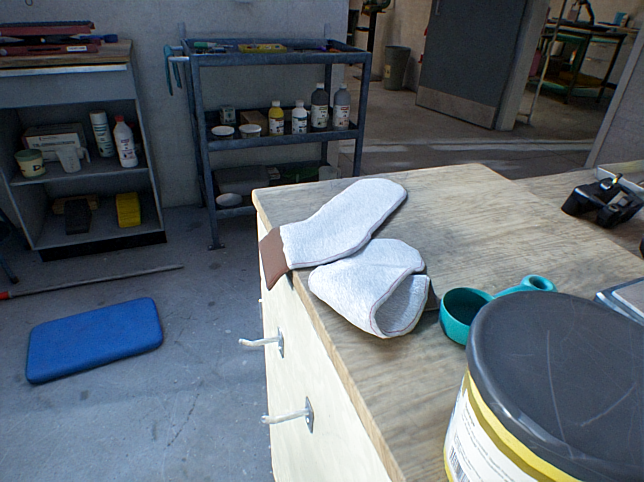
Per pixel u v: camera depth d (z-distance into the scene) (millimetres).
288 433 638
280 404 664
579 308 229
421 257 443
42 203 1853
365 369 316
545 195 748
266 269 445
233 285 1698
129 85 1452
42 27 1298
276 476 924
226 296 1637
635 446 157
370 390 300
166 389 1254
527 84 5946
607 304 374
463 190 606
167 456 1075
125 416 1166
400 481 248
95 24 1652
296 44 1969
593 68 6341
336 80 2193
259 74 2024
